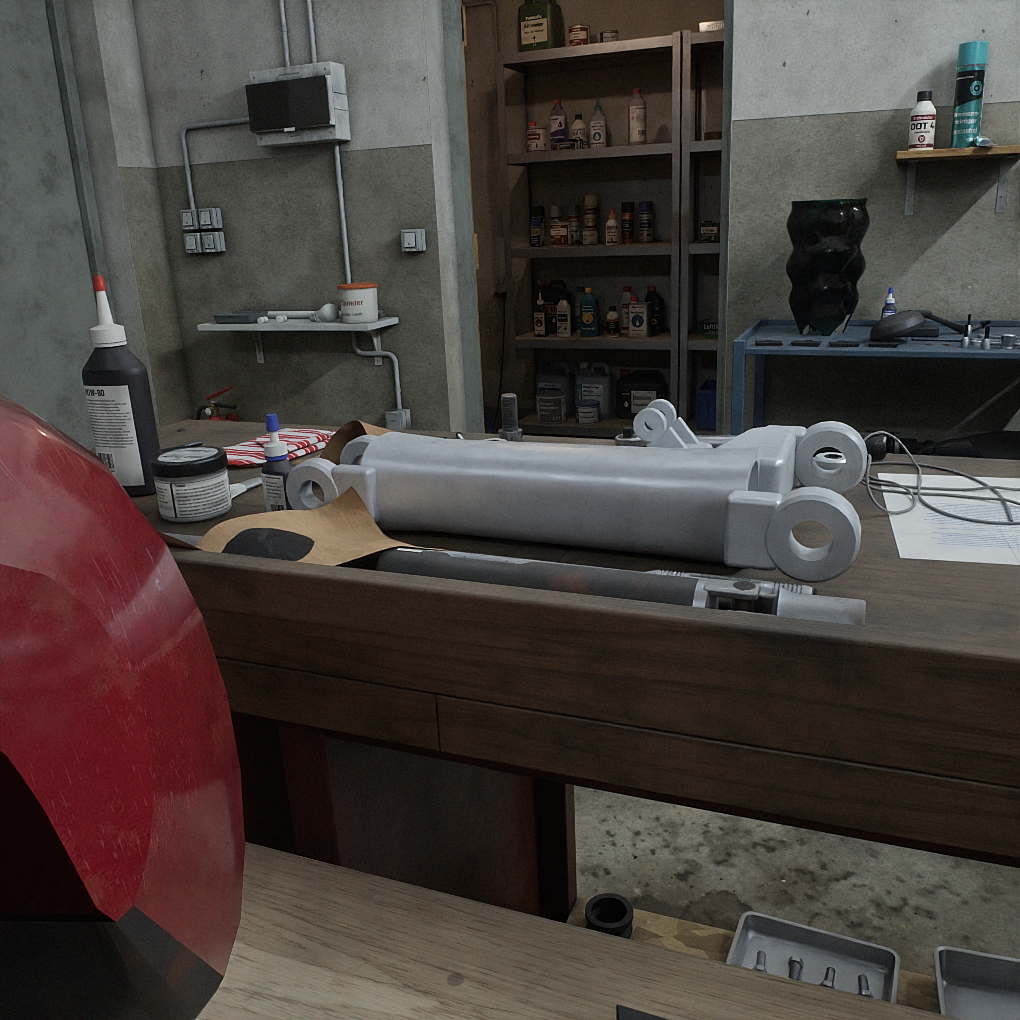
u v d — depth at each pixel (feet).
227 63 9.498
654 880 5.339
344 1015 1.495
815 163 7.748
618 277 15.365
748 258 8.189
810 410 8.396
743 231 8.134
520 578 2.062
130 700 0.973
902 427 8.142
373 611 1.785
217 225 10.042
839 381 8.223
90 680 0.928
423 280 9.437
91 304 10.164
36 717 0.867
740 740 1.574
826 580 2.140
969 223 7.457
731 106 8.228
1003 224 7.368
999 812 1.441
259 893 1.782
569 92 14.730
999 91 7.093
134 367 3.124
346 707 1.889
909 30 7.191
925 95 7.048
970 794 1.450
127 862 0.952
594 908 4.117
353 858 2.300
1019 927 4.839
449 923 1.686
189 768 1.085
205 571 1.920
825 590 2.194
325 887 1.792
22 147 9.170
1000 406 7.791
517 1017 1.477
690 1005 1.484
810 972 3.824
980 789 1.442
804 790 1.558
